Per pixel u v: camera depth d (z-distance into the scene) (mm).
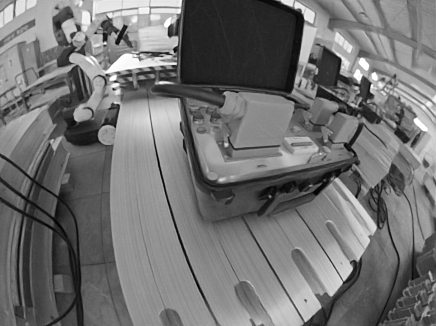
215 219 339
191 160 250
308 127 424
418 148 2787
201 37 422
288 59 548
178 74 448
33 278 215
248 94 225
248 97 215
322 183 354
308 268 329
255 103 209
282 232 360
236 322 197
